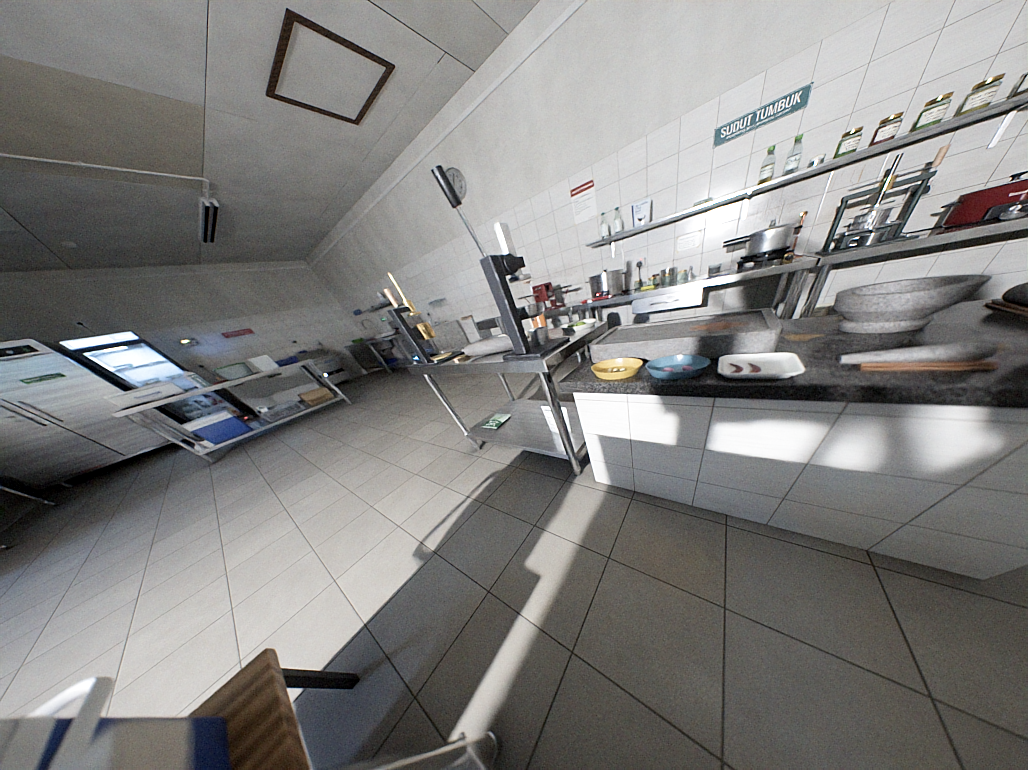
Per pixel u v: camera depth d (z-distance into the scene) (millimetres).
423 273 3557
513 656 639
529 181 2185
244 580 1070
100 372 3257
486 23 1570
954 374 384
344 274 4517
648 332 818
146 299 3581
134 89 1450
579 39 1548
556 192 2146
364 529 1184
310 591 947
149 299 3600
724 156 1590
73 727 310
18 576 1500
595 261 2372
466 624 728
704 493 826
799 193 1549
